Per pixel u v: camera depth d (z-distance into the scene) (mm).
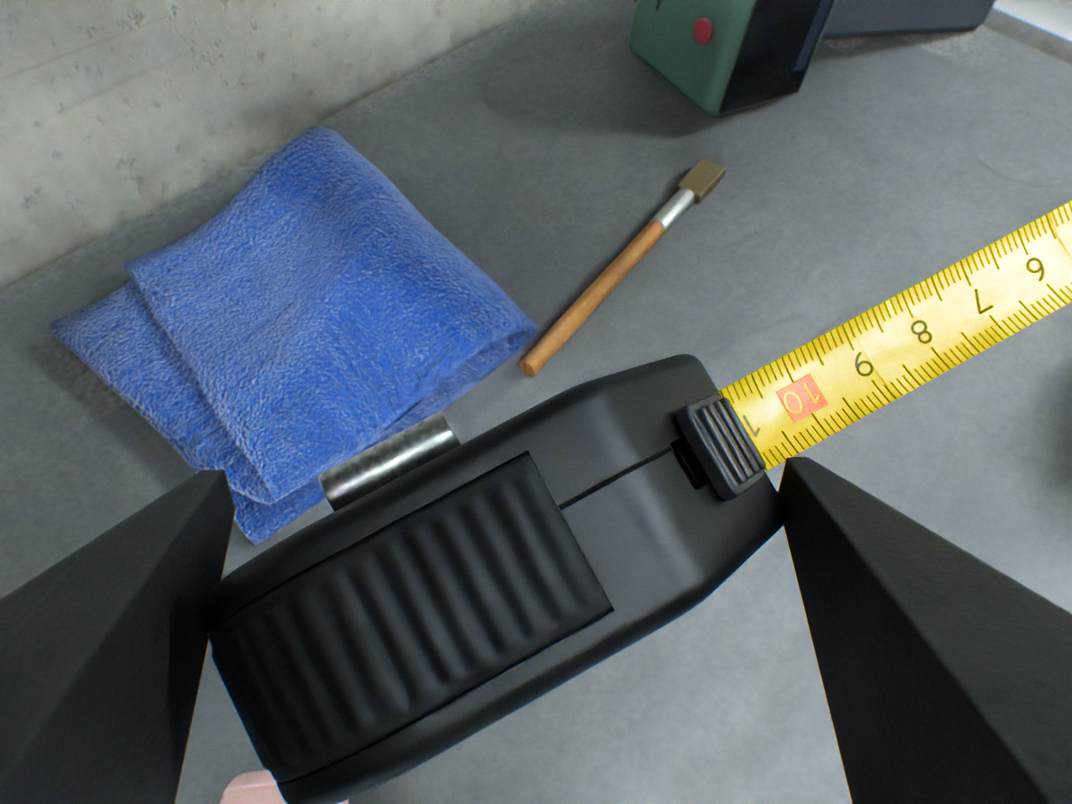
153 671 72
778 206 417
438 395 346
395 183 426
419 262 352
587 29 505
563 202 418
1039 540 313
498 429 73
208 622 77
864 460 333
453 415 345
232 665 74
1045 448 337
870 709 72
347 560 70
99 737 63
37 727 55
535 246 401
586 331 371
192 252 372
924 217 413
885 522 79
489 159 437
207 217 411
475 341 340
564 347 365
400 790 264
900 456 334
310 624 70
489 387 353
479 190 423
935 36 502
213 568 88
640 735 273
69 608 67
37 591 70
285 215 372
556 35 501
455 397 347
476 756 270
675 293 384
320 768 71
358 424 322
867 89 472
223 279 364
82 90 363
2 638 64
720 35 408
